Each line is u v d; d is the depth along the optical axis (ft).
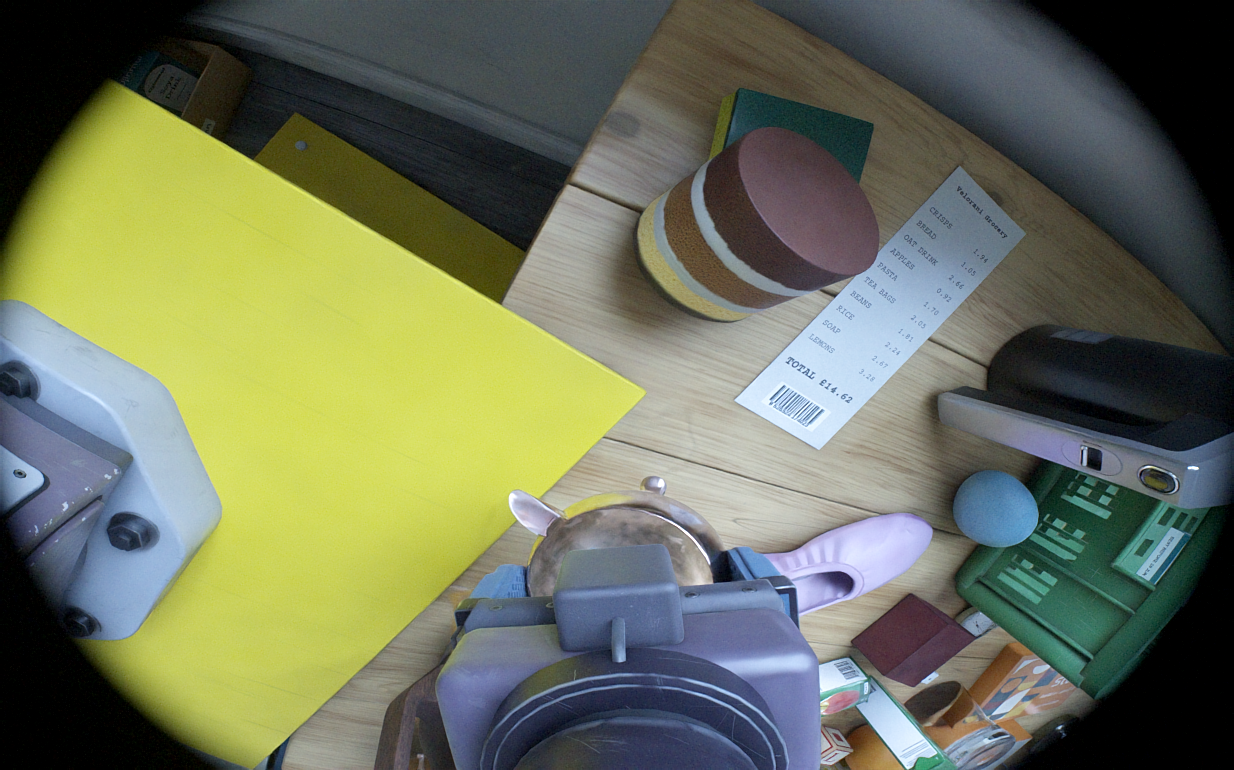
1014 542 1.194
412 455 0.941
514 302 0.956
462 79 2.205
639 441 1.102
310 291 0.815
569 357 0.935
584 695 0.358
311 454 0.905
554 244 0.934
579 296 0.974
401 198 2.952
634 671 0.363
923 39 0.888
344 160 2.821
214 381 0.830
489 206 3.100
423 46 1.909
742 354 1.079
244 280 0.789
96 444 0.657
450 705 0.401
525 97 2.188
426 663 1.202
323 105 2.732
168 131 0.691
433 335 0.877
